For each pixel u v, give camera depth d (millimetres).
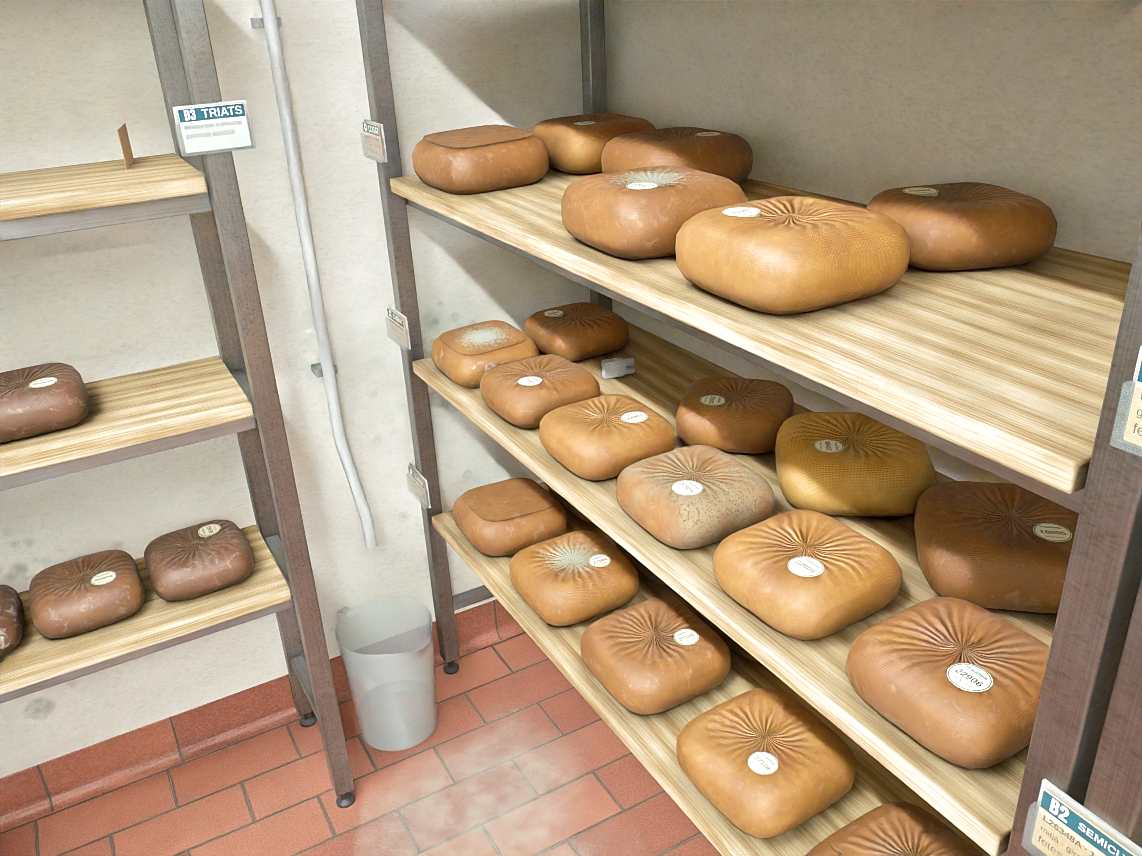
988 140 1162
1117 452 587
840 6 1310
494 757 1901
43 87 1429
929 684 837
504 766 1879
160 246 1589
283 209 1666
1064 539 1009
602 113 1699
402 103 1704
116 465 1680
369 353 1843
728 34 1521
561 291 2009
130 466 1693
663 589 1676
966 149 1192
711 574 1118
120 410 1441
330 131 1659
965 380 750
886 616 1031
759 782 1169
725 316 915
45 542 1666
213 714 1952
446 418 1980
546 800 1796
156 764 1919
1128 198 1031
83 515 1682
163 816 1804
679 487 1173
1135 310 555
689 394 1435
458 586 2151
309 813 1794
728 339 914
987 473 1290
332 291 1762
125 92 1485
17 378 1410
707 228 941
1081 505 618
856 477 1178
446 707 2039
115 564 1561
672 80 1677
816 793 1175
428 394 1854
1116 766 644
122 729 1865
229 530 1645
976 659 868
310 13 1576
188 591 1550
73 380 1394
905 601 1054
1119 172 1033
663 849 1684
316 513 1908
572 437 1327
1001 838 768
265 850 1721
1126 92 1005
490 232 1336
